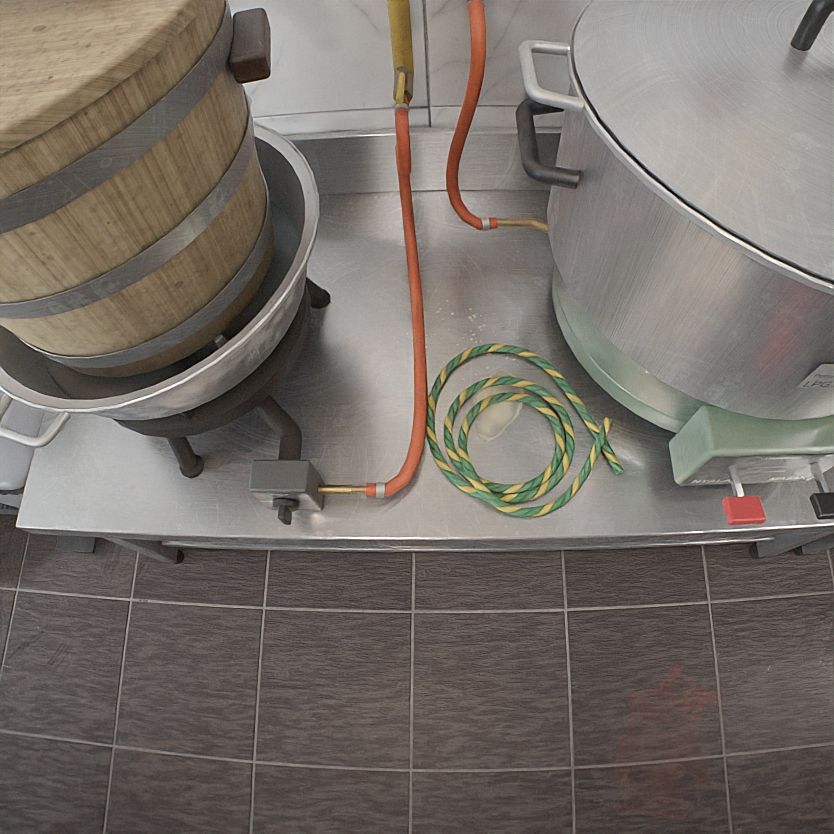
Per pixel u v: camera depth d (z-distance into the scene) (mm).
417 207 895
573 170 490
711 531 667
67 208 330
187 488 715
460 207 783
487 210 888
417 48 688
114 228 369
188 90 344
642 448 715
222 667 1037
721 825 883
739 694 976
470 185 897
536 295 816
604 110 421
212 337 555
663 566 1087
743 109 382
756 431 559
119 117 309
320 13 639
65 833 908
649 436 721
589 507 687
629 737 959
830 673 978
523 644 1041
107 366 512
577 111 437
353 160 848
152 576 1113
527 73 438
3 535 1155
